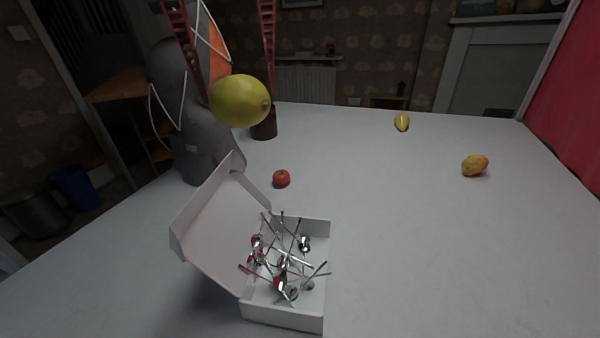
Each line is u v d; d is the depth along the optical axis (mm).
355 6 2429
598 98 711
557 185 706
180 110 676
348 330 415
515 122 1088
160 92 654
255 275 445
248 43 3046
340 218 642
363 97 2877
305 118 1274
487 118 1143
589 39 782
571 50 866
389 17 2375
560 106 870
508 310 428
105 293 498
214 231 433
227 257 428
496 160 835
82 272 544
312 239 585
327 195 726
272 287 485
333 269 515
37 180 1840
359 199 702
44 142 1844
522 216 612
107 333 432
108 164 2309
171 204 731
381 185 752
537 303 435
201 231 413
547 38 1852
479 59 2091
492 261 510
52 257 585
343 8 2476
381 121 1183
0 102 1603
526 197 670
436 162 846
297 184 781
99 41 2833
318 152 954
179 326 436
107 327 441
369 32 2504
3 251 1193
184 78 641
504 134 996
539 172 764
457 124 1104
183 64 626
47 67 1794
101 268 550
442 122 1133
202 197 417
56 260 576
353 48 2638
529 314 420
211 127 744
